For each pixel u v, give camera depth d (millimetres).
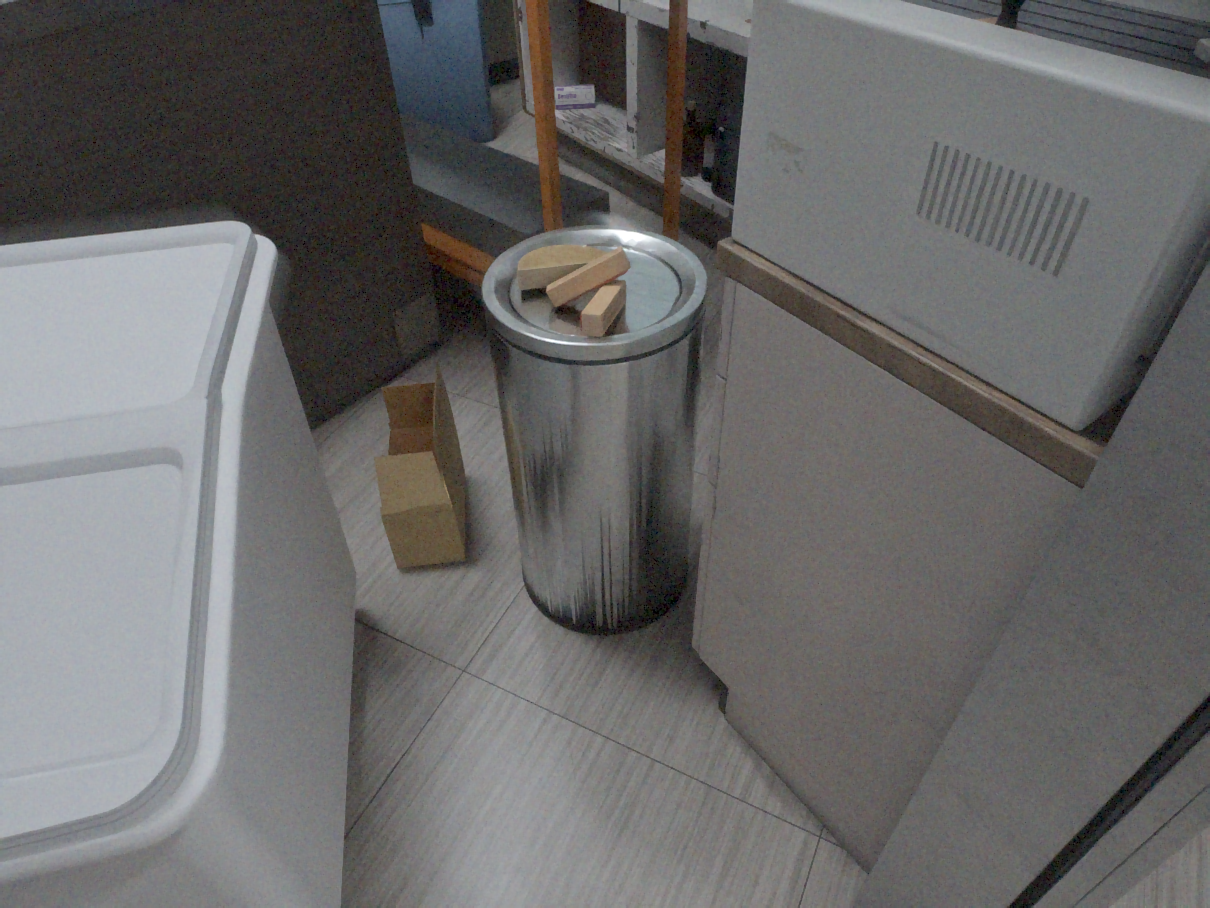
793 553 903
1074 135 483
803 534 871
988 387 608
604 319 967
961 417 630
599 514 1166
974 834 764
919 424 668
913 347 647
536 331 983
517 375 1041
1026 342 567
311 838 895
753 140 698
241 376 797
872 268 651
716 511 1003
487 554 1513
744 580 1020
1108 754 587
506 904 1073
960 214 566
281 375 1036
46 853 567
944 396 634
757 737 1187
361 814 1166
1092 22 659
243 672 751
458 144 2108
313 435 1773
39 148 1158
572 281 1017
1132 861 586
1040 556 624
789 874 1090
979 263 571
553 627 1390
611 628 1364
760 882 1084
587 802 1169
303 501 1061
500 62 3316
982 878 784
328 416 1801
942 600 736
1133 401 461
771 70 650
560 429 1063
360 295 1727
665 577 1332
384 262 1741
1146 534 489
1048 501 596
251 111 1376
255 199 1449
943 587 727
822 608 902
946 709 798
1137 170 463
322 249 1604
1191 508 460
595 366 982
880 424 705
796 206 690
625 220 2452
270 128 1415
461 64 2707
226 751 616
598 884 1088
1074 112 477
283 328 1610
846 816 1065
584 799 1172
